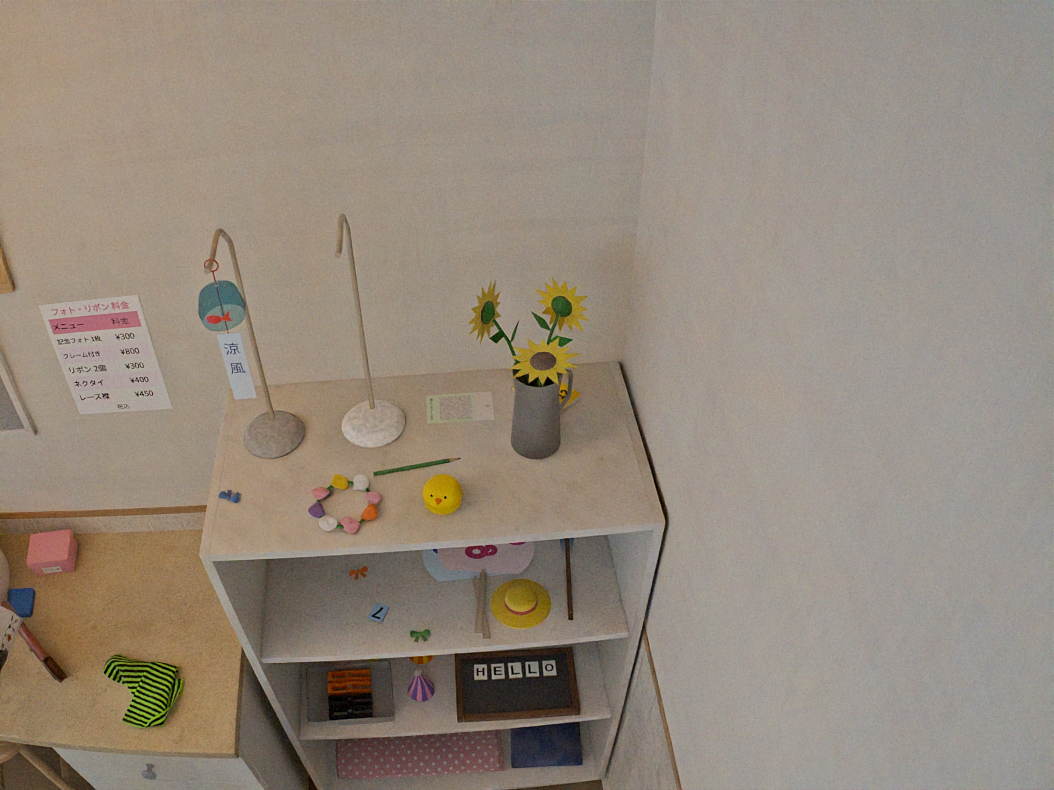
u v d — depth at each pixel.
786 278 0.821
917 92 0.530
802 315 0.790
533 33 1.182
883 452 0.645
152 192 1.281
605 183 1.371
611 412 1.534
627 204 1.403
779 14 0.746
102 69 1.119
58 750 1.482
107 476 1.712
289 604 1.643
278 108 1.217
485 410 1.537
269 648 1.565
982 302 0.489
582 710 1.862
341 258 1.417
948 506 0.546
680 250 1.190
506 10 1.152
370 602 1.652
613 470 1.431
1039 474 0.436
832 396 0.737
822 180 0.713
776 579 0.898
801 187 0.760
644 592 1.483
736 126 0.912
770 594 0.917
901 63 0.544
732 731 1.061
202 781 1.591
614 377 1.604
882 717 0.641
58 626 1.633
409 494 1.392
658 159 1.258
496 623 1.619
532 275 1.484
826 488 0.760
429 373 1.613
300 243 1.387
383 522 1.348
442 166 1.320
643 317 1.448
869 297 0.650
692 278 1.145
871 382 0.659
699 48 1.002
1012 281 0.452
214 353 1.522
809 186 0.742
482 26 1.166
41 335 1.440
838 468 0.732
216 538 1.317
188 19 1.093
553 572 1.709
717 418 1.082
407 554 1.741
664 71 1.170
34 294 1.377
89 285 1.383
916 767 0.573
